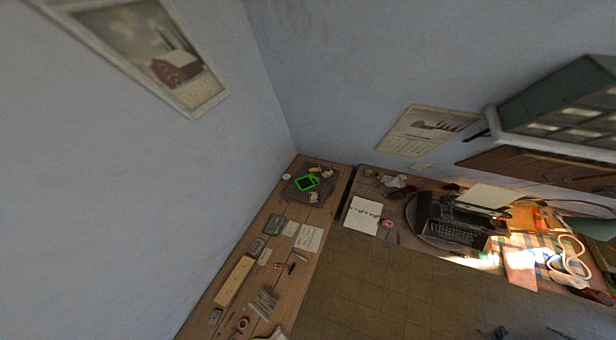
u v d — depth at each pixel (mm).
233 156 608
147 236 417
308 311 1287
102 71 243
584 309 1290
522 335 1205
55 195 250
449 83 446
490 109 453
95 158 274
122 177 319
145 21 254
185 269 614
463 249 825
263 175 922
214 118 462
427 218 813
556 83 326
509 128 385
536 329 1224
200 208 556
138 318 499
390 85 504
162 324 619
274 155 952
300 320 1257
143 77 276
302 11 380
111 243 347
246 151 673
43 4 174
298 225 1016
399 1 318
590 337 1198
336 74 520
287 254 922
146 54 270
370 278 1413
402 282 1396
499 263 816
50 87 210
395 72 459
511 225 927
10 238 228
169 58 301
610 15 265
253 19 428
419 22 340
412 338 1198
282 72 575
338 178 1221
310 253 925
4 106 188
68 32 201
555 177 688
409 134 702
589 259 826
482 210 731
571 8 269
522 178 767
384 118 657
